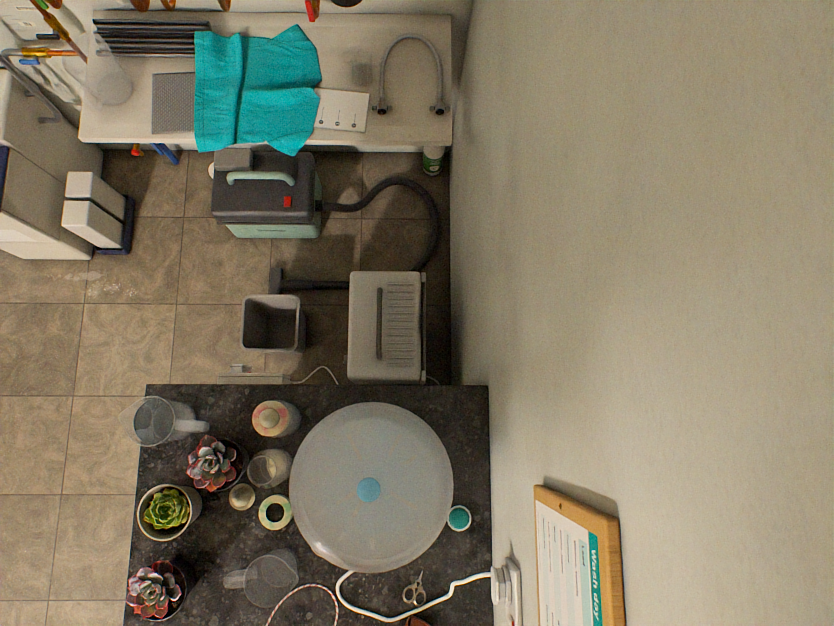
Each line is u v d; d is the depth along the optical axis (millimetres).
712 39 282
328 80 1363
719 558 272
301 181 1819
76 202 1780
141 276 2008
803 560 215
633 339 376
